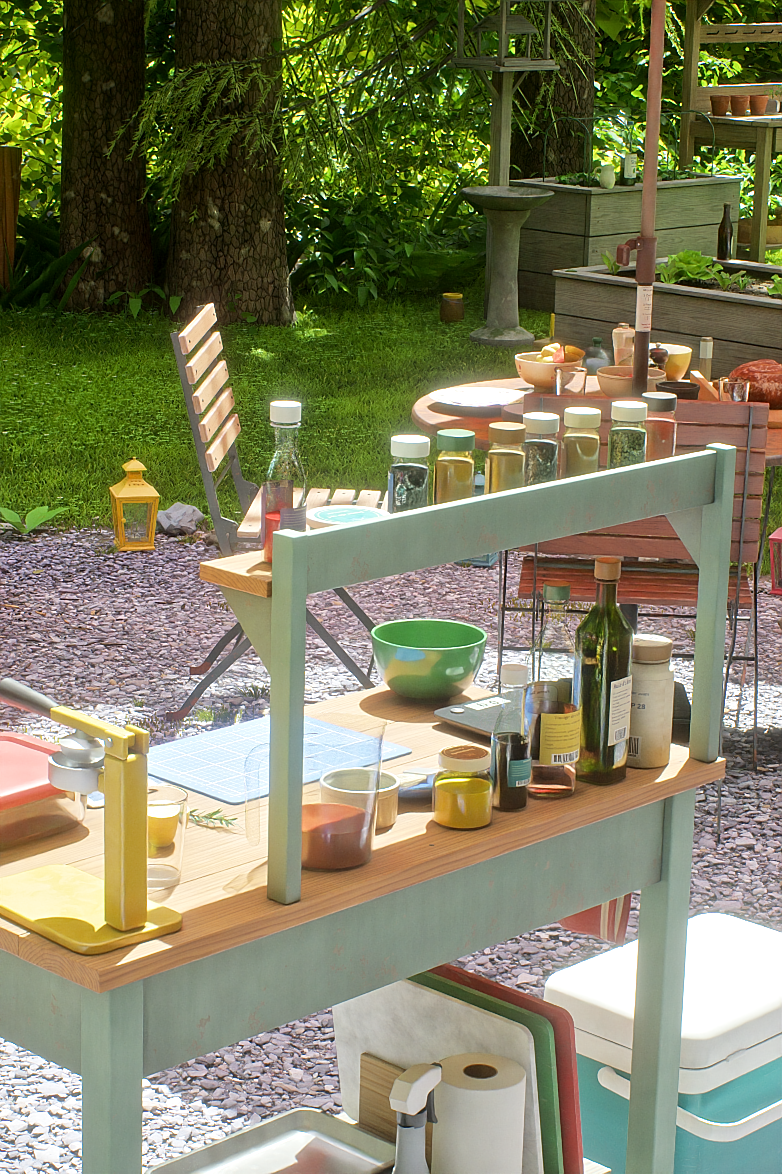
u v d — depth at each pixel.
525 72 11.886
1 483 8.457
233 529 5.939
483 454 9.094
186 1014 2.725
